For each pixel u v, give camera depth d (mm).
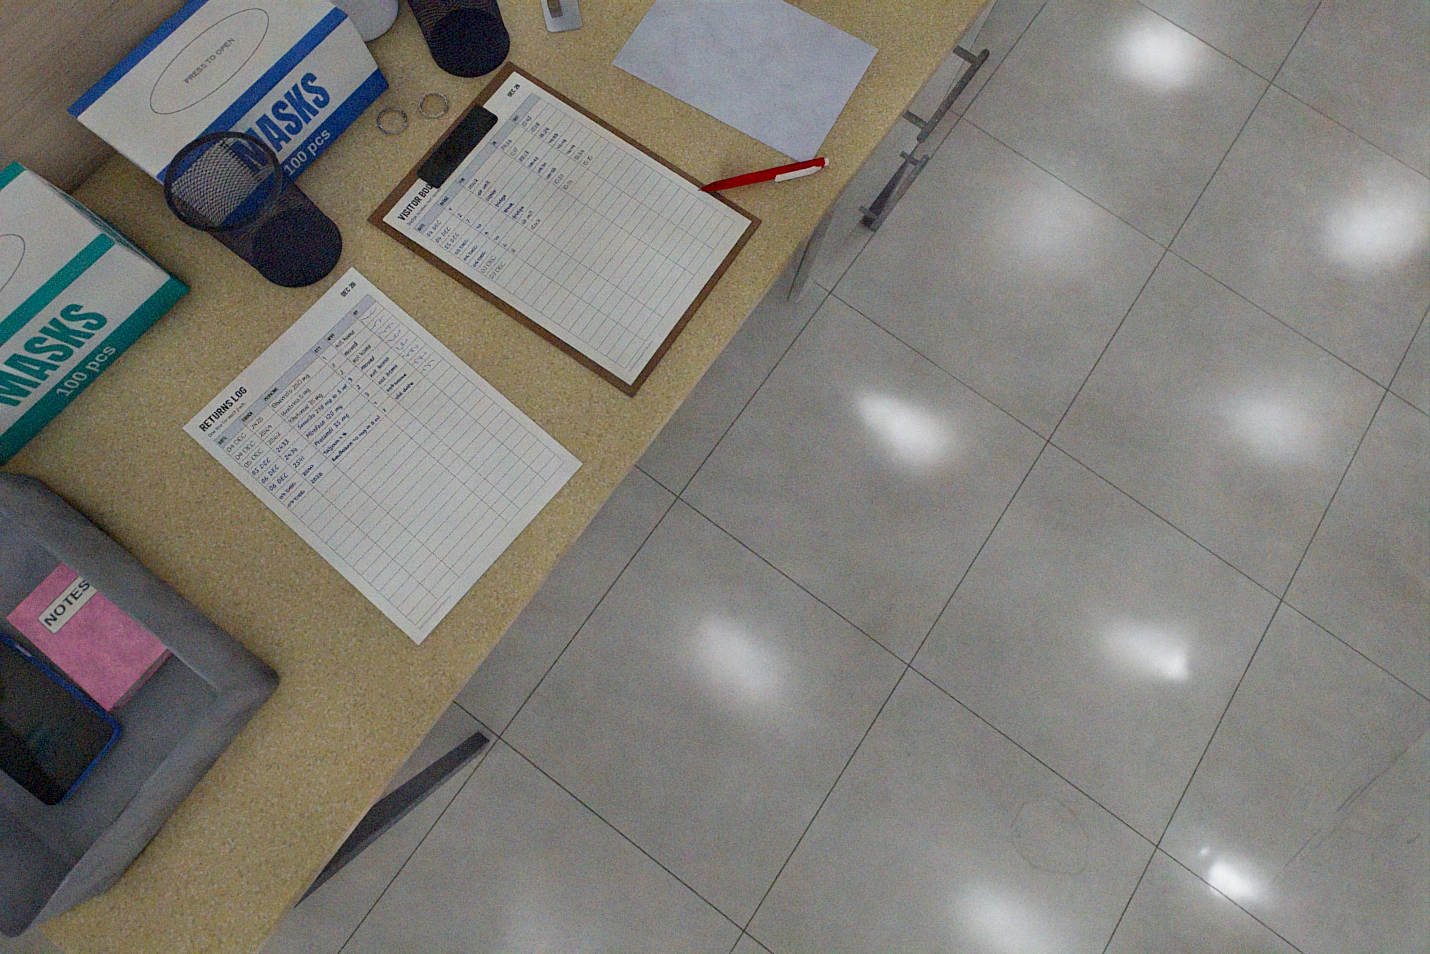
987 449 1350
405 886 1140
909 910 1168
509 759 1189
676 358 579
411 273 584
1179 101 1548
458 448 551
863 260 1425
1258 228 1487
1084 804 1218
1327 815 1234
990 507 1326
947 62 836
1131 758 1239
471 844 1158
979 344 1397
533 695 1213
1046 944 1167
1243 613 1305
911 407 1362
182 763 449
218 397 551
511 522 541
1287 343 1431
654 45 643
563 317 577
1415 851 1228
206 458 542
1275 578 1322
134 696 500
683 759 1202
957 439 1352
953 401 1368
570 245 591
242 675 472
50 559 518
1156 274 1451
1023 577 1299
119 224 580
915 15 665
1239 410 1394
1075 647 1276
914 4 668
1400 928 1199
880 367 1376
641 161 612
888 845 1188
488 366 569
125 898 475
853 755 1218
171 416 548
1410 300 1467
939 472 1336
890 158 937
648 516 1290
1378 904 1206
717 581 1271
